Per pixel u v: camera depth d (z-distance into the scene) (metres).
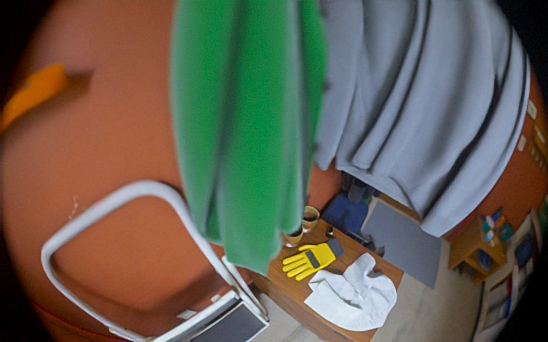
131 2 0.084
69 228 0.116
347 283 0.457
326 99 0.351
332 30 0.254
